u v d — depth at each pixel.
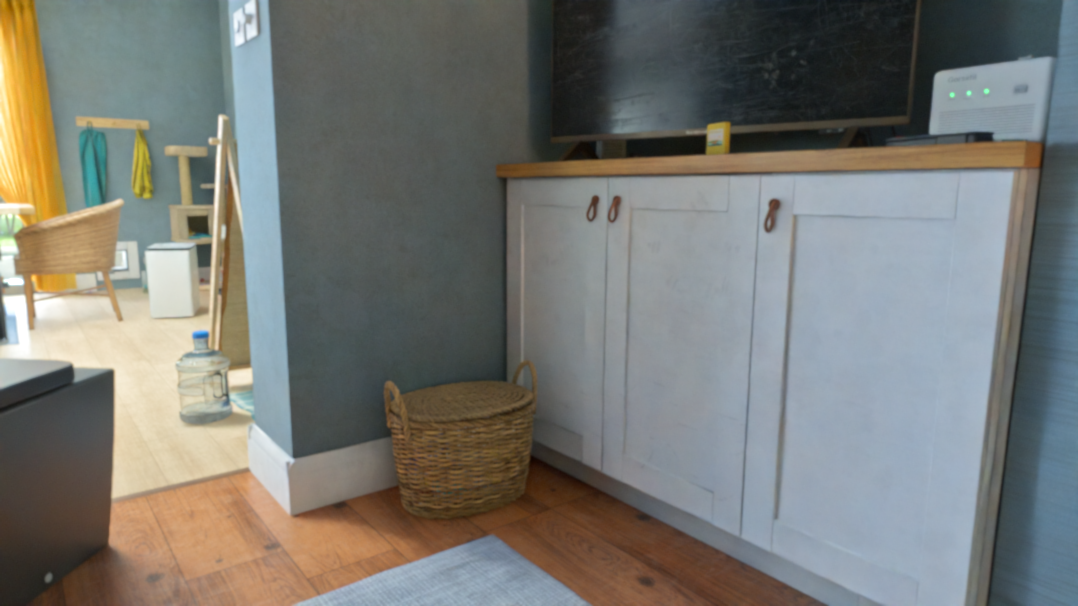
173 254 4.450
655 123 1.778
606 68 1.857
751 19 1.582
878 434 1.242
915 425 1.189
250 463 2.074
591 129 1.914
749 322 1.428
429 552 1.619
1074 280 1.021
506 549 1.622
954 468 1.137
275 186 1.700
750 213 1.401
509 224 2.075
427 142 1.923
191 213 5.766
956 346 1.117
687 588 1.480
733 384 1.475
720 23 1.632
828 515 1.336
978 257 1.079
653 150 2.184
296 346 1.769
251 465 2.066
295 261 1.738
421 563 1.558
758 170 1.355
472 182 2.031
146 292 5.616
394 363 1.950
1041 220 1.047
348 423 1.887
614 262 1.730
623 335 1.729
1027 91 1.187
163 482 1.994
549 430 2.013
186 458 2.172
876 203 1.198
